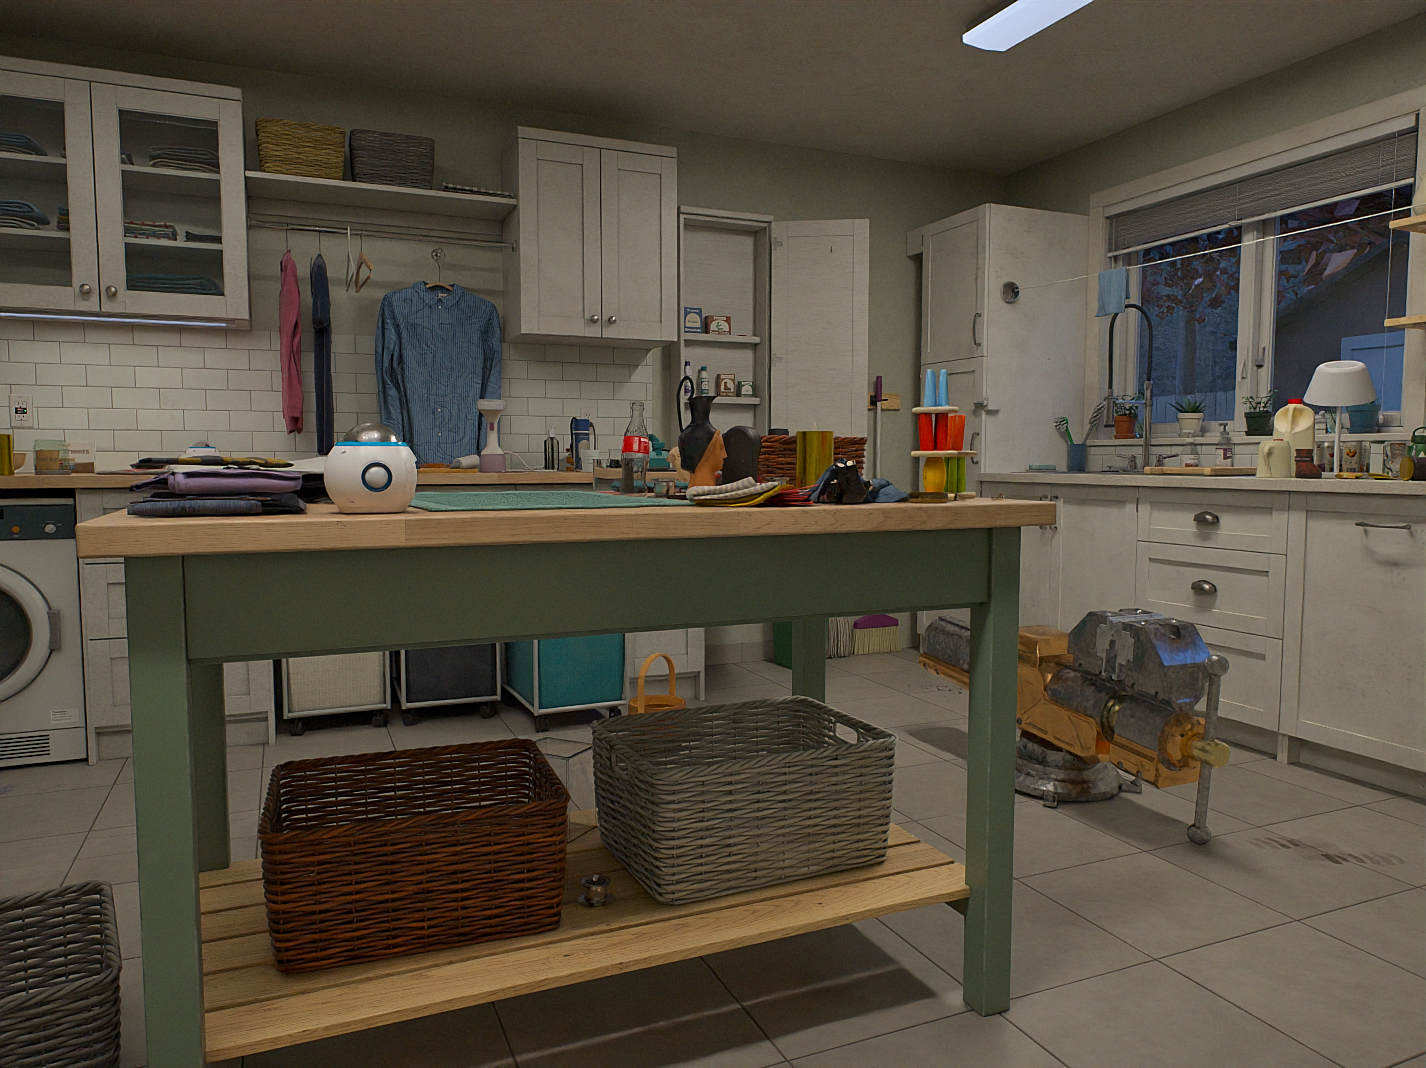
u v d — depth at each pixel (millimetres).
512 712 3804
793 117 4273
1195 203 4112
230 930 1586
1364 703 2912
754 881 1734
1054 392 4604
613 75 3805
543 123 4183
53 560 3091
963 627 3344
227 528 1159
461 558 1319
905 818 2684
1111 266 4586
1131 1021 1716
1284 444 3205
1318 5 3216
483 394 4084
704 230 4496
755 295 4618
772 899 1713
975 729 1720
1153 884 2268
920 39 3477
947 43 3511
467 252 4095
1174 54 3606
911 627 5120
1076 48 3553
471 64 3699
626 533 1357
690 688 4022
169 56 3622
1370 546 2882
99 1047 1372
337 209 3866
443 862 1505
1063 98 4046
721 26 3373
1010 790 1714
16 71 3179
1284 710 3139
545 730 3525
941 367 4713
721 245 4534
